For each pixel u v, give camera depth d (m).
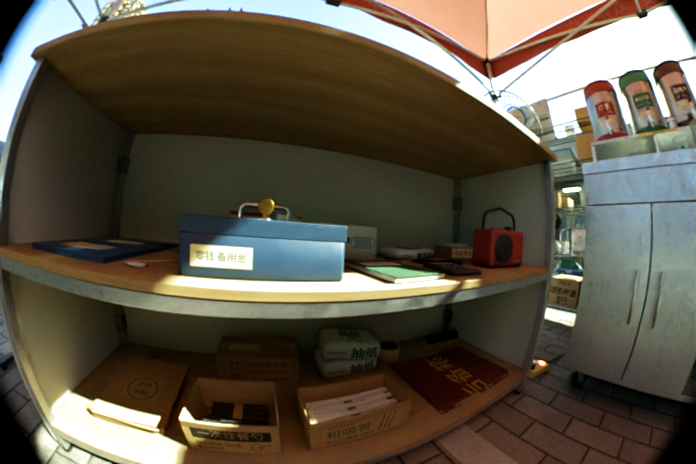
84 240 0.277
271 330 0.718
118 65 0.212
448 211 1.011
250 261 0.288
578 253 1.020
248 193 0.697
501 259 0.553
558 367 0.619
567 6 0.567
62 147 0.219
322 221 0.790
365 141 0.692
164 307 0.207
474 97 0.376
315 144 0.742
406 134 0.610
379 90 0.409
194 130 0.583
